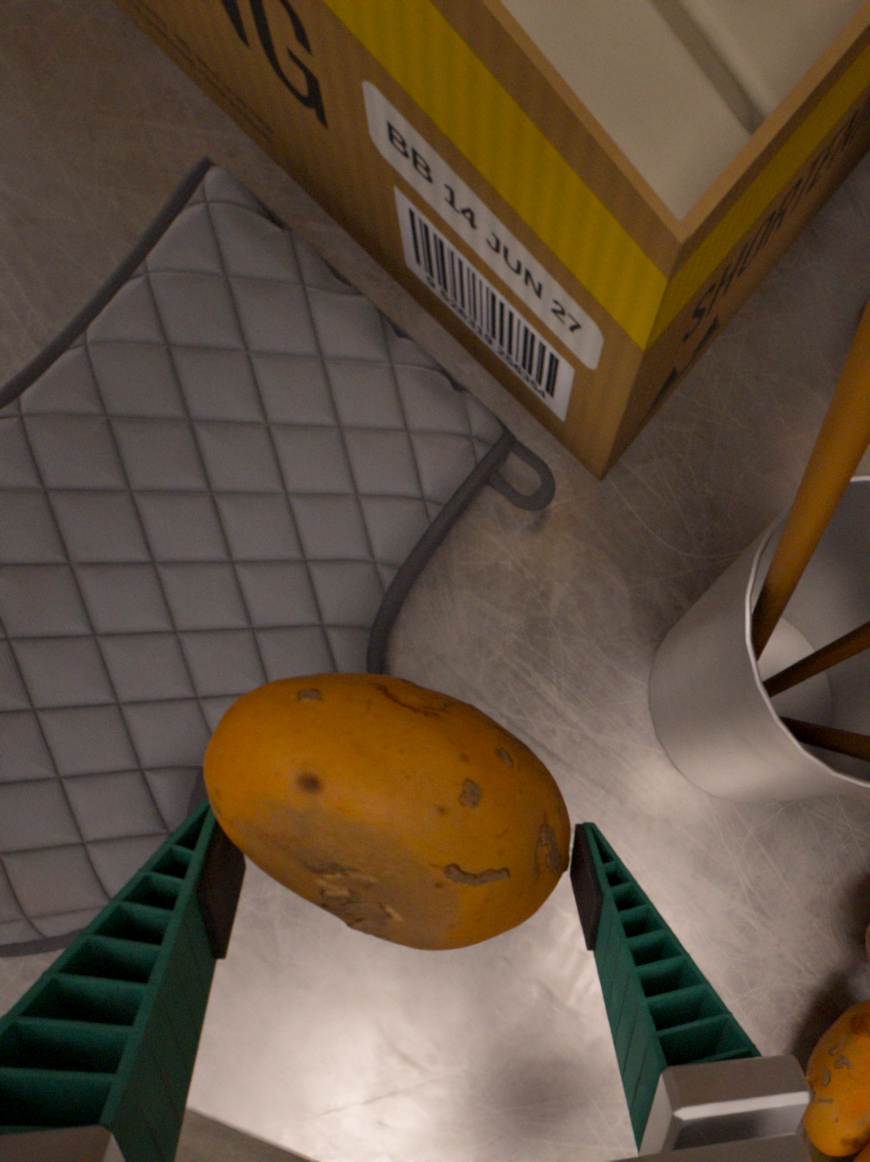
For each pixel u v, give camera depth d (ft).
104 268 0.867
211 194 0.837
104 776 0.867
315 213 0.940
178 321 0.836
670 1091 0.426
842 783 0.867
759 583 1.134
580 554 1.130
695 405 1.169
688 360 1.080
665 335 0.852
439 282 0.930
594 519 1.132
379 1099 1.123
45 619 0.826
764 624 0.852
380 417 0.928
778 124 0.694
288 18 0.706
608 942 0.567
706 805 1.273
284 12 0.703
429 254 0.891
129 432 0.833
